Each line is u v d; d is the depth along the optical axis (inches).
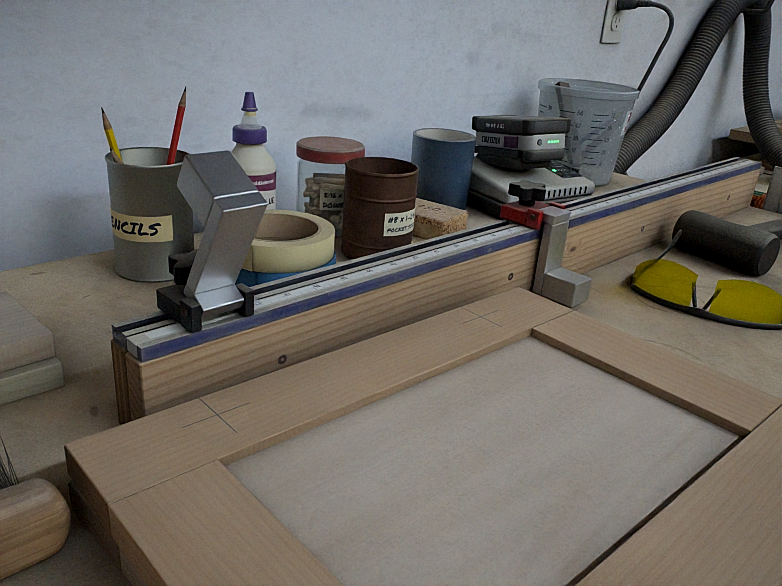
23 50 24.60
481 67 42.38
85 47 26.01
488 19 41.33
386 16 35.74
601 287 28.02
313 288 19.01
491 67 43.05
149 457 13.82
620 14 50.73
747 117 66.79
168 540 11.84
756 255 29.60
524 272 25.76
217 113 30.83
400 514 13.23
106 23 26.25
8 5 23.81
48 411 17.48
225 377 17.25
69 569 12.97
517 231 25.08
